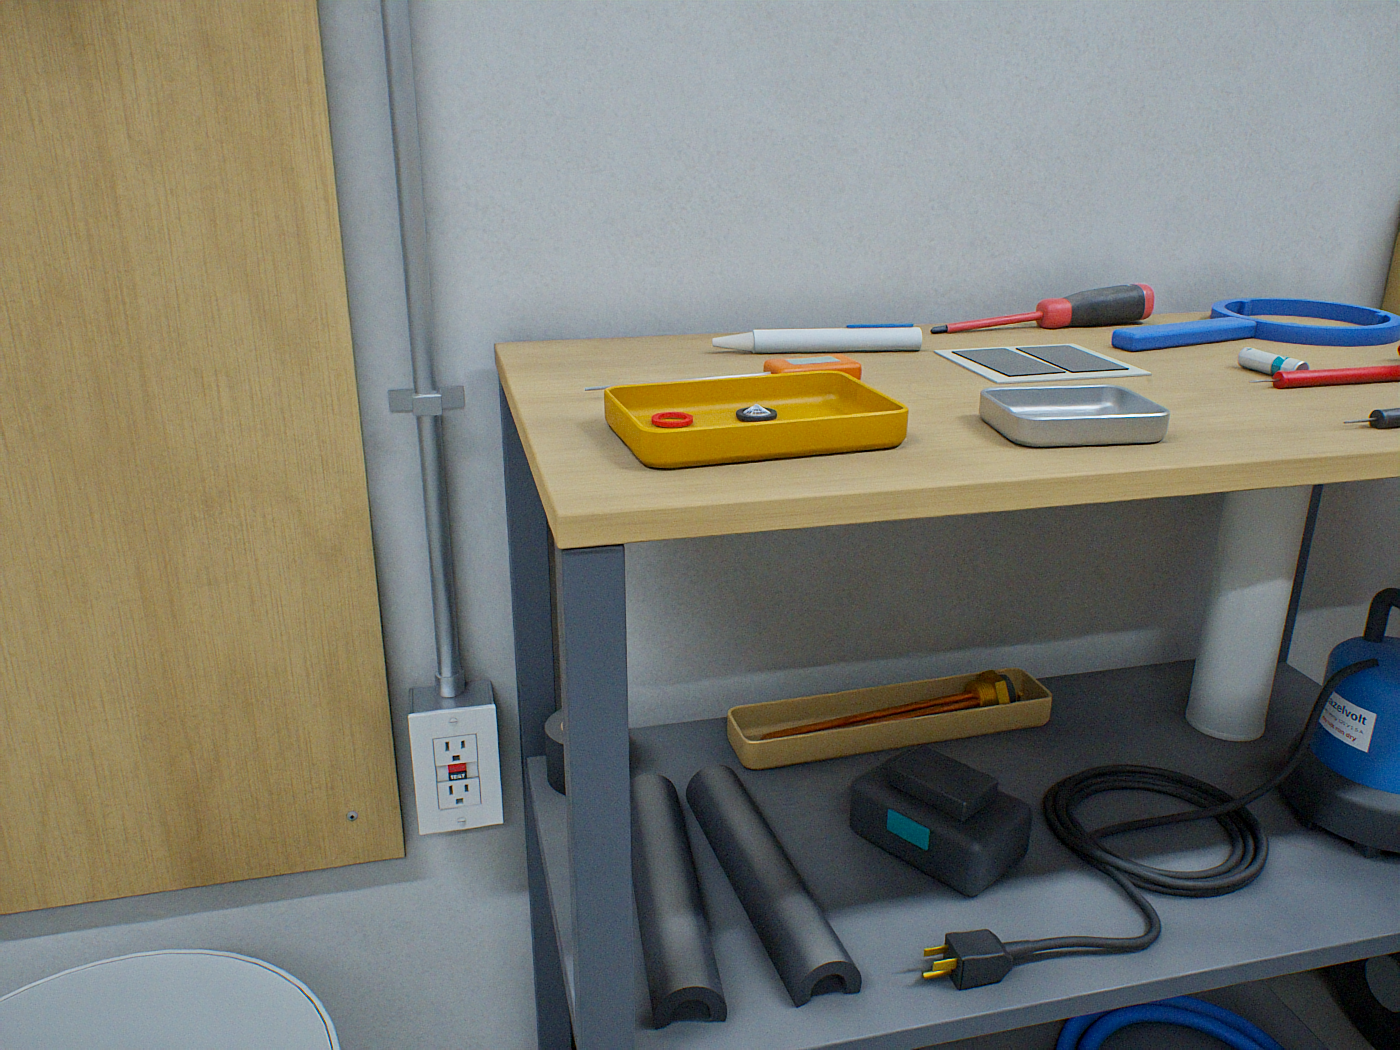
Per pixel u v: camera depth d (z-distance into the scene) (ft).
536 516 2.945
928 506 1.854
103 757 2.966
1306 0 3.121
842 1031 2.261
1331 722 2.831
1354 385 2.492
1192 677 3.645
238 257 2.635
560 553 1.748
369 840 3.240
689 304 2.993
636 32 2.733
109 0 2.404
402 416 2.911
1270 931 2.539
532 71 2.707
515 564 2.977
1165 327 2.859
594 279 2.910
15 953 3.158
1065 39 2.995
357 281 2.773
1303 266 3.410
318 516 2.887
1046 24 2.969
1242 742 3.281
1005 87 3.000
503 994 3.612
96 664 2.878
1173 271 3.309
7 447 2.654
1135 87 3.087
